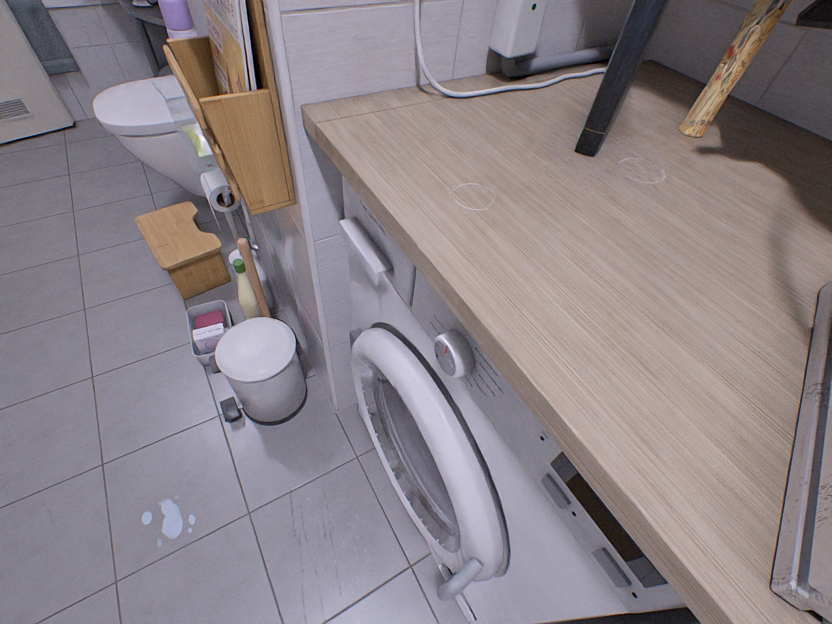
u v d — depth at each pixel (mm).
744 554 228
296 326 1328
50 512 1010
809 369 307
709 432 274
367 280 675
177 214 1471
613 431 269
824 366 295
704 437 271
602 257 380
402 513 1061
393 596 947
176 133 1391
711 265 383
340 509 1057
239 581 946
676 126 566
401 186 431
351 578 964
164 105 1411
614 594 364
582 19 666
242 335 1037
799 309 353
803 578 207
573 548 399
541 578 489
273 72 519
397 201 414
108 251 1587
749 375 305
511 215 412
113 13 1958
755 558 227
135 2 1607
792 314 349
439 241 379
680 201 448
